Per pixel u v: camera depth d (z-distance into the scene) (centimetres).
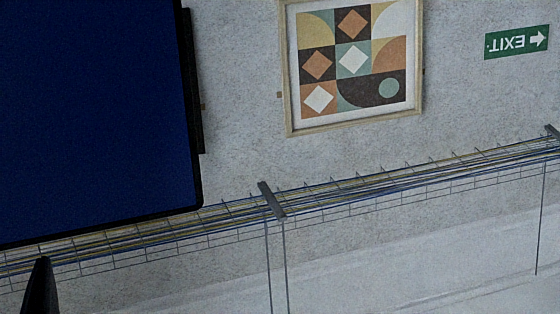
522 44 414.7
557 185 463.6
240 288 403.5
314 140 388.5
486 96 419.3
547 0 411.6
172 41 59.9
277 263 407.1
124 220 63.8
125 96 60.0
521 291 450.3
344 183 374.4
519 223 461.8
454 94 410.8
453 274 446.6
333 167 398.6
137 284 380.0
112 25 57.7
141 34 58.7
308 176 394.8
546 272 460.8
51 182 60.3
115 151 61.3
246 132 372.5
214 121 364.1
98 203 62.4
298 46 365.4
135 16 58.1
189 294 392.0
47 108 58.1
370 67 384.3
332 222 410.9
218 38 350.1
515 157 443.0
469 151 428.7
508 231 458.8
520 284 453.5
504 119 429.9
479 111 421.2
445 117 414.1
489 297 444.8
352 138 396.6
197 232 341.8
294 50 365.4
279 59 365.2
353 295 426.2
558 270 463.5
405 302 431.0
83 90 58.6
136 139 61.6
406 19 382.2
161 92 61.0
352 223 416.2
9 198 59.5
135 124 61.1
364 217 417.7
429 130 413.2
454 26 395.4
